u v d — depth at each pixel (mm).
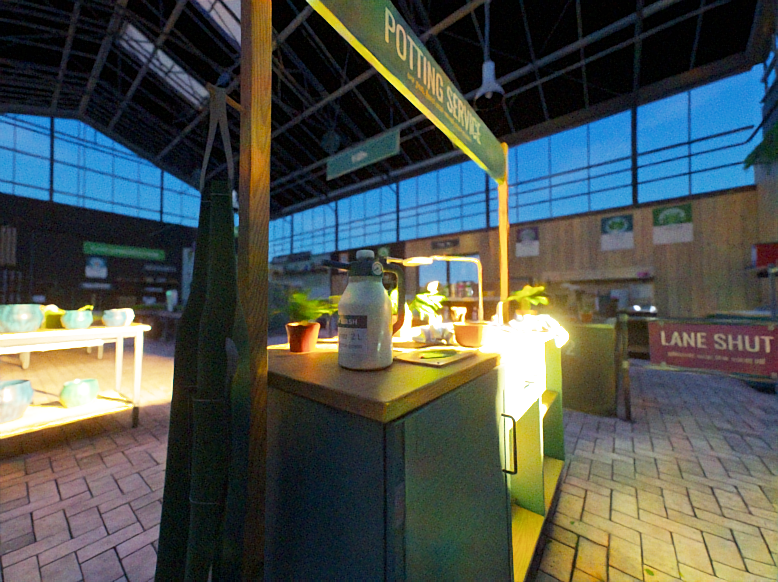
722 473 1948
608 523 1486
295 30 6401
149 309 9468
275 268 14301
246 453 532
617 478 1851
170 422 626
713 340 2431
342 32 925
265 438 661
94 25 7215
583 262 6618
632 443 2308
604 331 2783
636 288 6047
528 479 1398
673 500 1672
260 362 657
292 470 639
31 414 2388
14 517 1550
